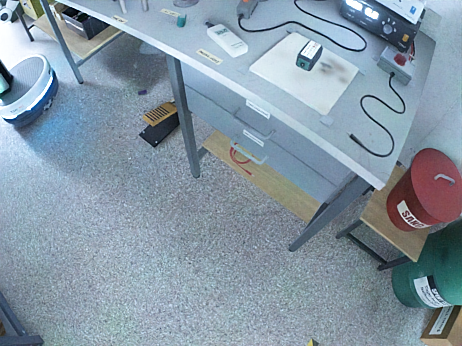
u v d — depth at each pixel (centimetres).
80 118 166.7
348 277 126.7
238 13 69.2
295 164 76.0
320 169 69.5
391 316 116.2
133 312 119.0
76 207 141.0
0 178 147.5
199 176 149.1
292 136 67.7
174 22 70.6
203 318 119.1
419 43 72.4
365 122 56.5
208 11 73.0
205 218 140.1
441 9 63.5
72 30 181.7
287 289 125.1
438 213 76.6
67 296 119.8
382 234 102.1
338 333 114.5
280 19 71.7
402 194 91.5
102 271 126.9
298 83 59.4
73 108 170.6
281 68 61.3
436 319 107.1
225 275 128.2
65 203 141.8
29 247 129.5
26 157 154.4
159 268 128.9
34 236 132.5
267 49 65.4
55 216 138.3
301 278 127.3
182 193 145.6
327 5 77.1
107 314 117.6
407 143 124.0
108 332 113.6
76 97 174.8
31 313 113.2
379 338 111.5
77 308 117.6
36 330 109.3
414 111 58.7
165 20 71.2
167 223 138.7
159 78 180.1
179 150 156.4
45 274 123.8
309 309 120.6
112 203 142.6
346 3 68.1
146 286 124.9
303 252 132.8
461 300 75.4
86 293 121.4
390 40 67.2
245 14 68.8
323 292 124.0
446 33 70.6
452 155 105.2
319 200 80.9
